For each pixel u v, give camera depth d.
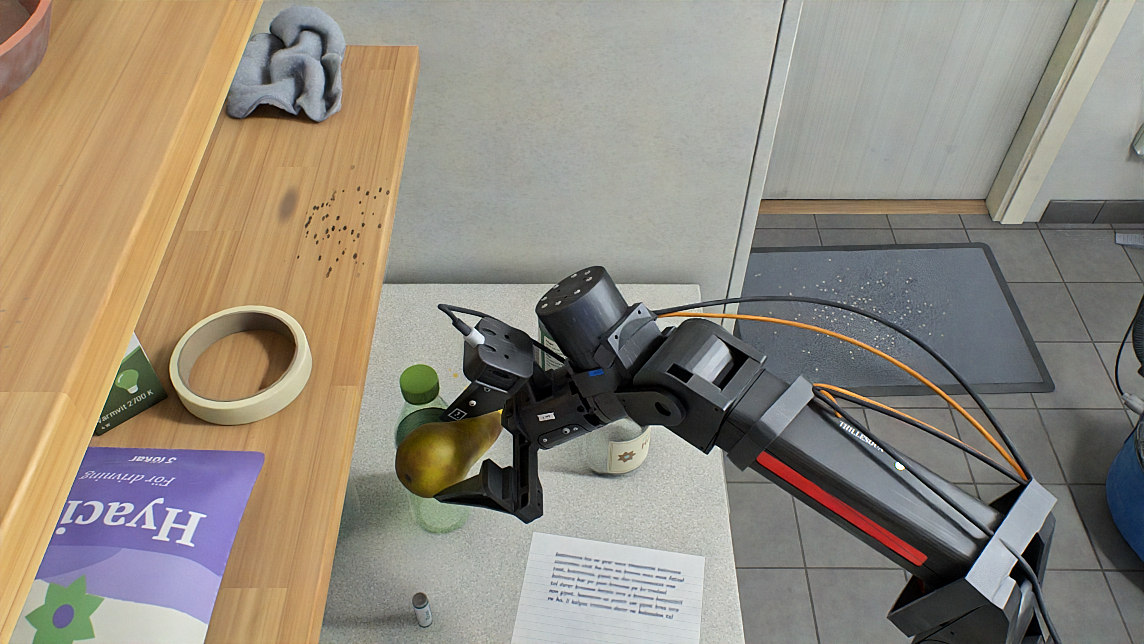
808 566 1.934
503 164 1.094
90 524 0.502
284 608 0.543
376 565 0.959
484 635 0.912
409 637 0.911
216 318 0.660
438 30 0.962
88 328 0.287
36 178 0.332
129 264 0.310
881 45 2.284
